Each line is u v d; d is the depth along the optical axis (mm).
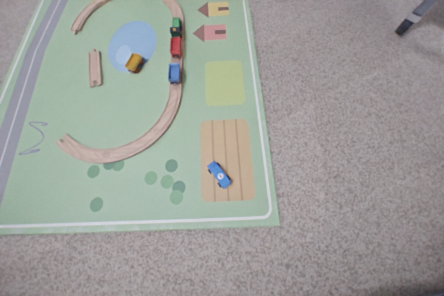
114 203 579
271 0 882
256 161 613
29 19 886
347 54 760
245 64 748
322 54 764
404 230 537
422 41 774
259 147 629
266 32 812
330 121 661
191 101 697
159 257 530
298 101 692
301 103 688
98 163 624
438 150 614
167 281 510
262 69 745
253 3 878
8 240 554
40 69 770
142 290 504
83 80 744
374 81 713
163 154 629
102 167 619
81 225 559
